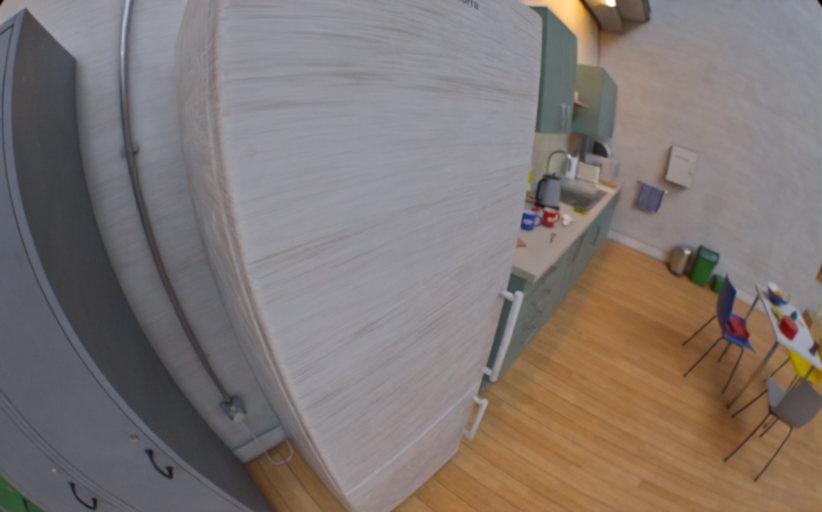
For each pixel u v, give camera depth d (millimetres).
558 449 1275
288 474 1144
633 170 3131
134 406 361
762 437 764
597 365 1784
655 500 836
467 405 986
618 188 2716
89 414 264
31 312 170
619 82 2783
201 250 769
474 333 724
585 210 1805
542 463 1215
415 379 588
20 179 125
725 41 1354
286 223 267
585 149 3341
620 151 3173
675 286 2644
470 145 426
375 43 249
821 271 1011
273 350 314
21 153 119
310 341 343
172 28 434
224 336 919
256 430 1166
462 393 871
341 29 218
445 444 1033
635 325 2122
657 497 846
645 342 1928
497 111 444
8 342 121
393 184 347
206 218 420
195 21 209
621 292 2566
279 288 286
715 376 1450
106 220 510
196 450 589
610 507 900
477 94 392
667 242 3059
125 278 597
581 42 2261
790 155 1207
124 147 488
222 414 996
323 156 268
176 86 480
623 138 3073
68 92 260
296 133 238
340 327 373
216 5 139
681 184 2587
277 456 1223
